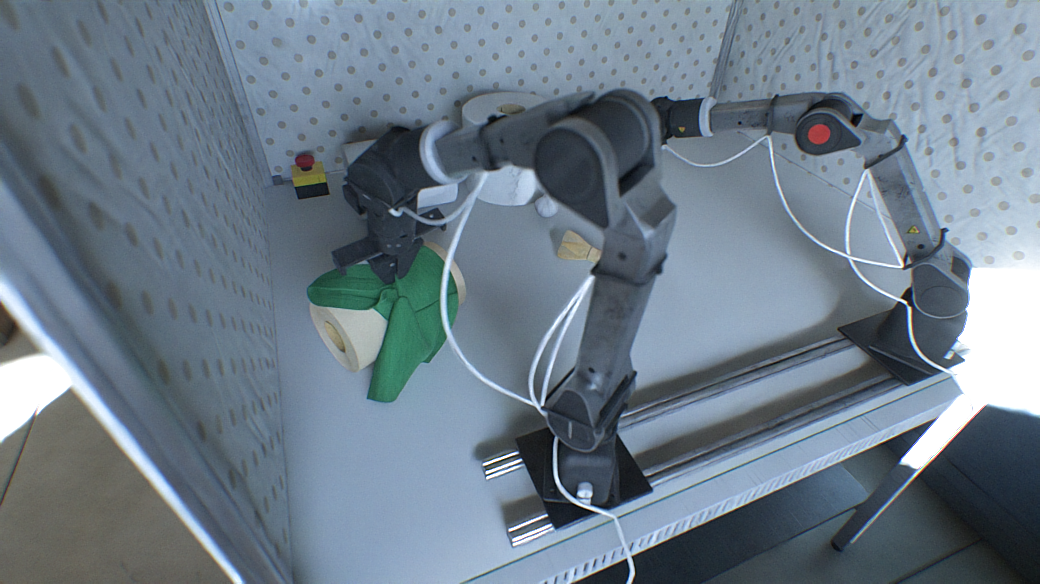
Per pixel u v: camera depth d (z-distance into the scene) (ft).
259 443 1.810
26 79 0.862
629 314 1.426
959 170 3.301
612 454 1.831
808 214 3.827
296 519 1.987
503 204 3.801
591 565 1.960
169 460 0.987
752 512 4.307
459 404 2.423
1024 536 4.516
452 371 2.576
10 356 6.364
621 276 1.356
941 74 3.271
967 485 4.882
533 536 1.936
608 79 4.561
